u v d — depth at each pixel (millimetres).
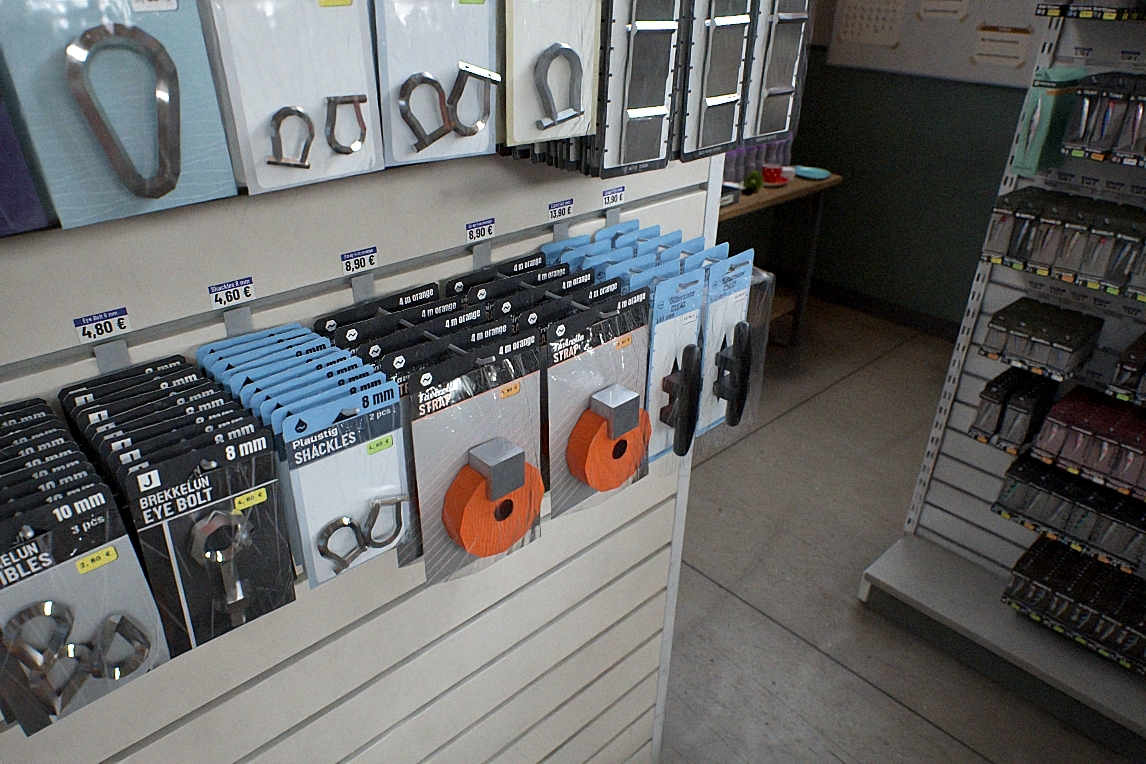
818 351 3905
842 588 2450
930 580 2269
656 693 1508
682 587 2444
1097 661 2017
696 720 2022
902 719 2033
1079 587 1973
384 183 710
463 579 990
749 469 3006
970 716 2044
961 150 3689
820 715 2040
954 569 2311
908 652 2229
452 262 795
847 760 1928
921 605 2193
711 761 1920
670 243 902
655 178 958
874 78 3876
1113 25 1688
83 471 483
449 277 799
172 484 489
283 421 527
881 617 2345
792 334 3916
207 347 632
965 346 2135
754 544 2626
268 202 644
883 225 4086
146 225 587
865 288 4276
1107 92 1567
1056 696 2022
